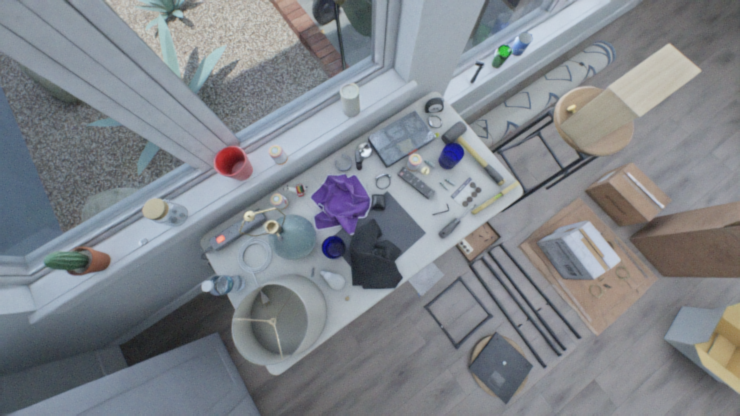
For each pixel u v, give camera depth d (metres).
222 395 1.306
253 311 0.998
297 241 0.875
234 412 1.300
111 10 0.472
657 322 1.674
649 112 2.033
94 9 0.457
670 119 2.019
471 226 1.075
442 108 1.172
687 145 1.967
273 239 0.855
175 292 1.487
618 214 1.771
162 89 0.630
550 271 1.733
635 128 2.001
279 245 0.859
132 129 0.673
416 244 1.058
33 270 0.843
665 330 1.663
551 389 1.585
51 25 0.439
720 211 1.437
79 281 0.900
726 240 1.339
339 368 1.613
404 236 1.062
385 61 1.047
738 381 1.435
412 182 1.099
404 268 1.035
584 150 1.160
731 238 1.317
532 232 1.812
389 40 0.959
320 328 0.939
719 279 1.737
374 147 1.127
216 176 0.991
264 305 1.003
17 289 0.866
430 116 1.175
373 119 1.145
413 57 0.962
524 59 1.691
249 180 0.990
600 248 1.509
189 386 1.169
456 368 1.613
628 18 2.250
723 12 2.264
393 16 0.874
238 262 1.038
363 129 1.200
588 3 1.694
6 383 1.133
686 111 2.035
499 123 1.880
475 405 1.566
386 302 1.704
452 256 1.774
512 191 1.110
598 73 2.118
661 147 1.963
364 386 1.590
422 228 1.073
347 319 0.991
